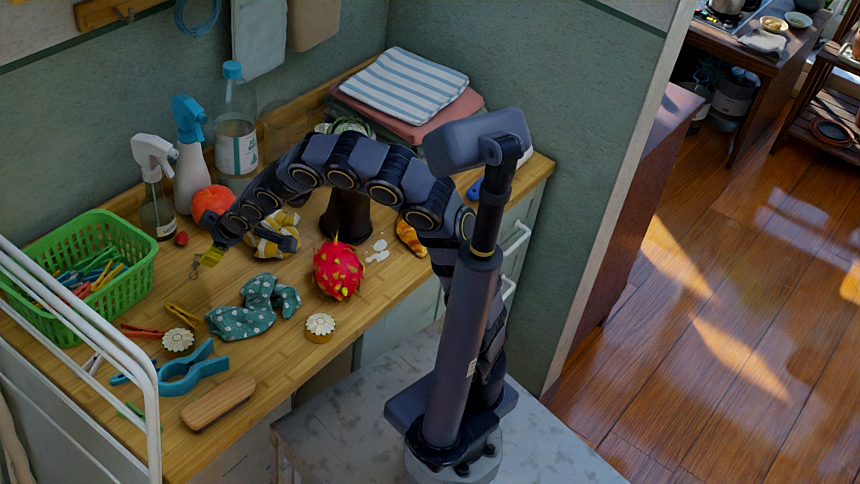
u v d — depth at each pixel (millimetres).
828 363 2661
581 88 1724
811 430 2461
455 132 856
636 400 2458
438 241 1084
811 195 3289
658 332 2663
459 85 1825
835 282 2941
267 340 1399
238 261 1518
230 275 1492
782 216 3171
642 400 2461
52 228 1456
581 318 2300
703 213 3123
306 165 1041
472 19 1805
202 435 1257
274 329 1418
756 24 3206
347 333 1432
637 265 2873
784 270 2952
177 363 1310
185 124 1462
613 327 2653
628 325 2668
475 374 1190
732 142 3482
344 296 1481
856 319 2821
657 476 2282
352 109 1779
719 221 3100
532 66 1771
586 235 1915
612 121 1718
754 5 3307
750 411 2483
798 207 3223
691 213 3113
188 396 1302
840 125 3385
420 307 1676
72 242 1418
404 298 1569
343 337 1425
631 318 2691
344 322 1448
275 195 1127
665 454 2336
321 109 1880
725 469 2326
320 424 1429
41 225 1433
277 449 1456
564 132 1806
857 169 3459
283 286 1423
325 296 1485
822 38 3814
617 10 1587
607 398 2449
